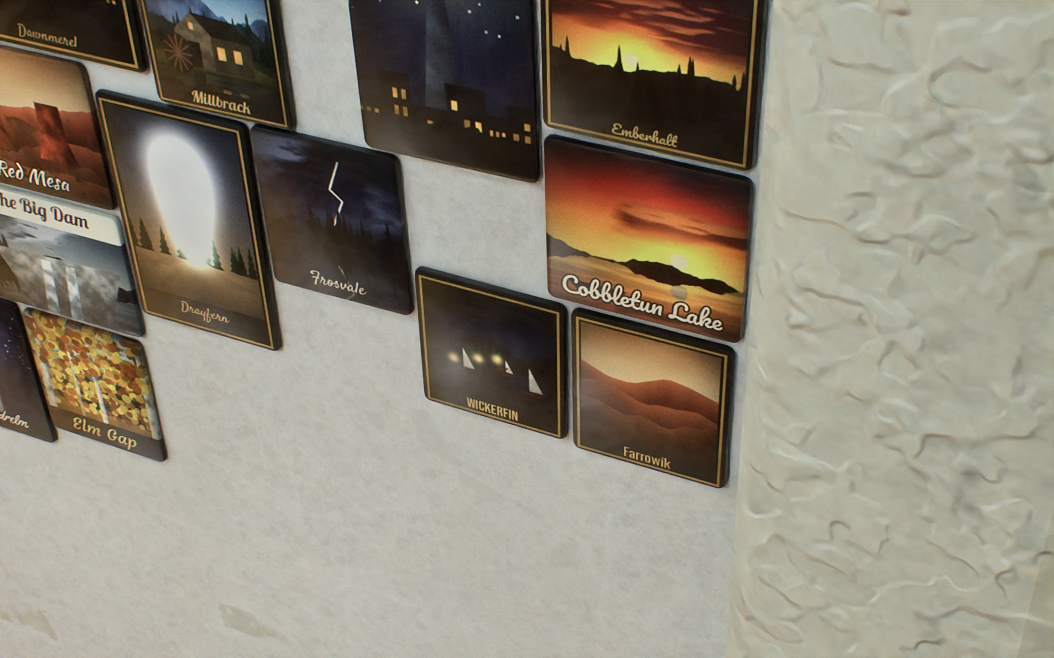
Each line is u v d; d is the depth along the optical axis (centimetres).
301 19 50.8
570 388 55.4
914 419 34.8
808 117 31.6
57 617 80.6
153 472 69.3
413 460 61.4
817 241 33.1
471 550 63.1
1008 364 32.9
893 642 39.2
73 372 67.0
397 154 52.4
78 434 69.6
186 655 77.4
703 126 46.3
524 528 60.9
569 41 46.6
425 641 68.1
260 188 55.7
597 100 47.4
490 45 47.9
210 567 71.9
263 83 52.7
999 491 35.0
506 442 58.5
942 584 37.3
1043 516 34.9
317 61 51.5
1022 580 36.2
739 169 46.7
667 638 61.2
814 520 37.9
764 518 38.8
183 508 70.0
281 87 52.4
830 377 35.1
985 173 30.5
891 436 35.4
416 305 56.3
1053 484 34.2
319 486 64.9
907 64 29.9
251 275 58.6
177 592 74.3
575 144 48.7
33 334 66.6
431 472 61.3
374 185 53.3
